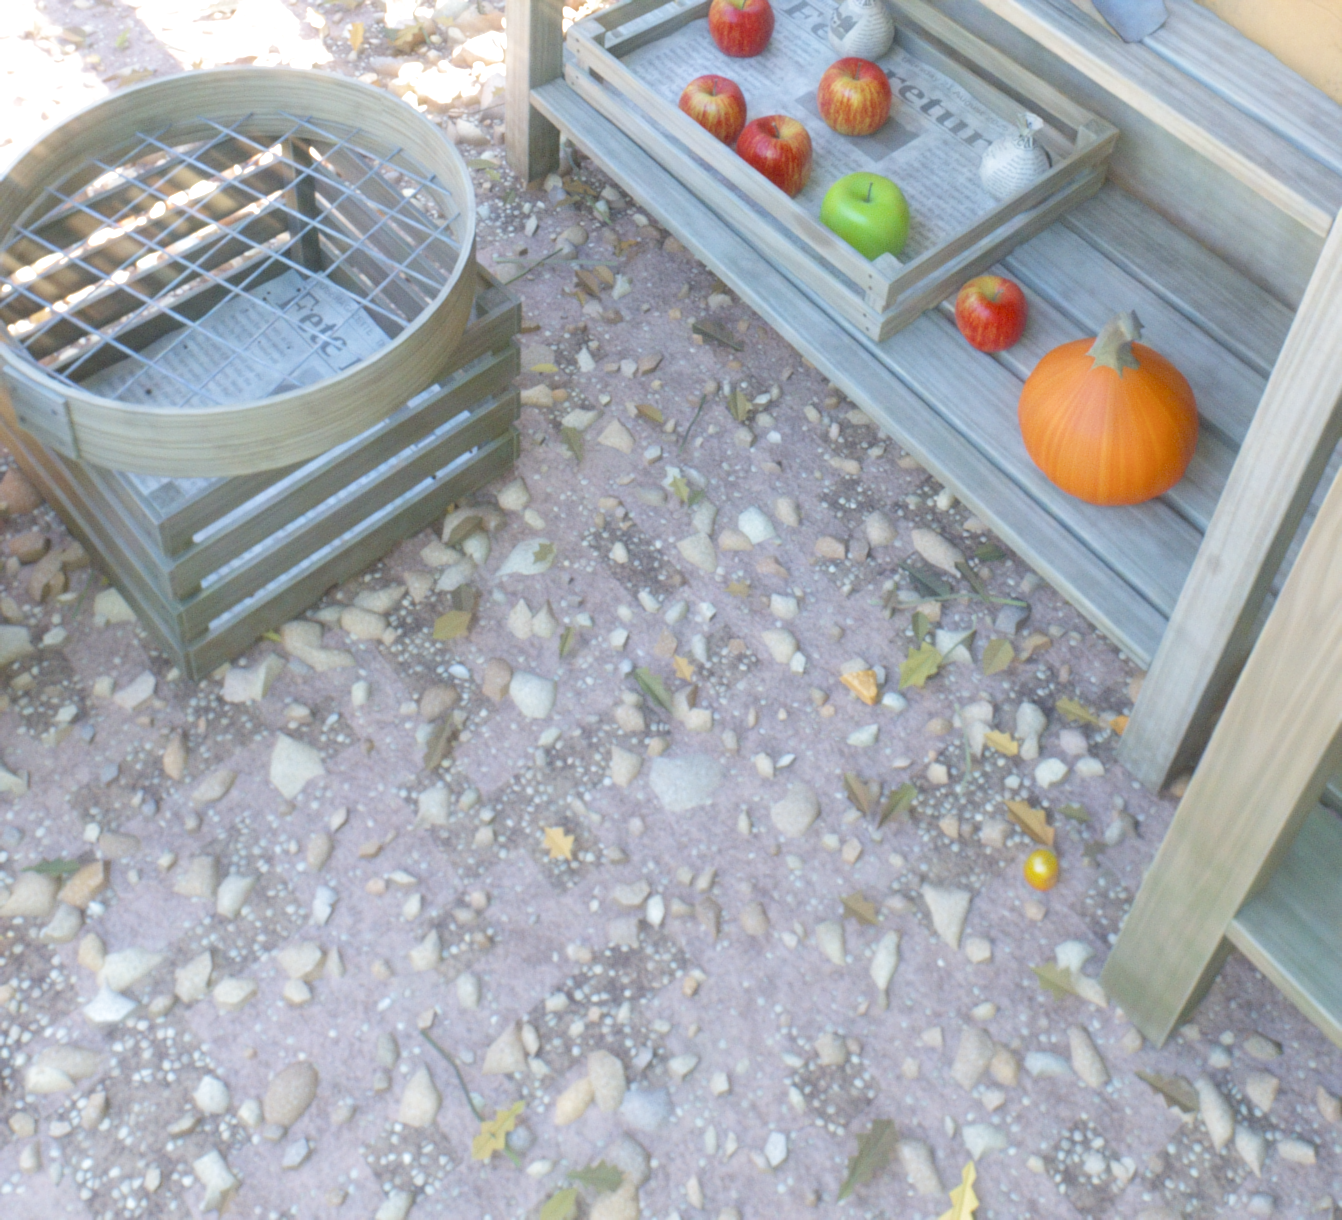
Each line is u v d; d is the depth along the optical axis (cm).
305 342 165.4
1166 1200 115.1
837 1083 118.9
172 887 125.2
